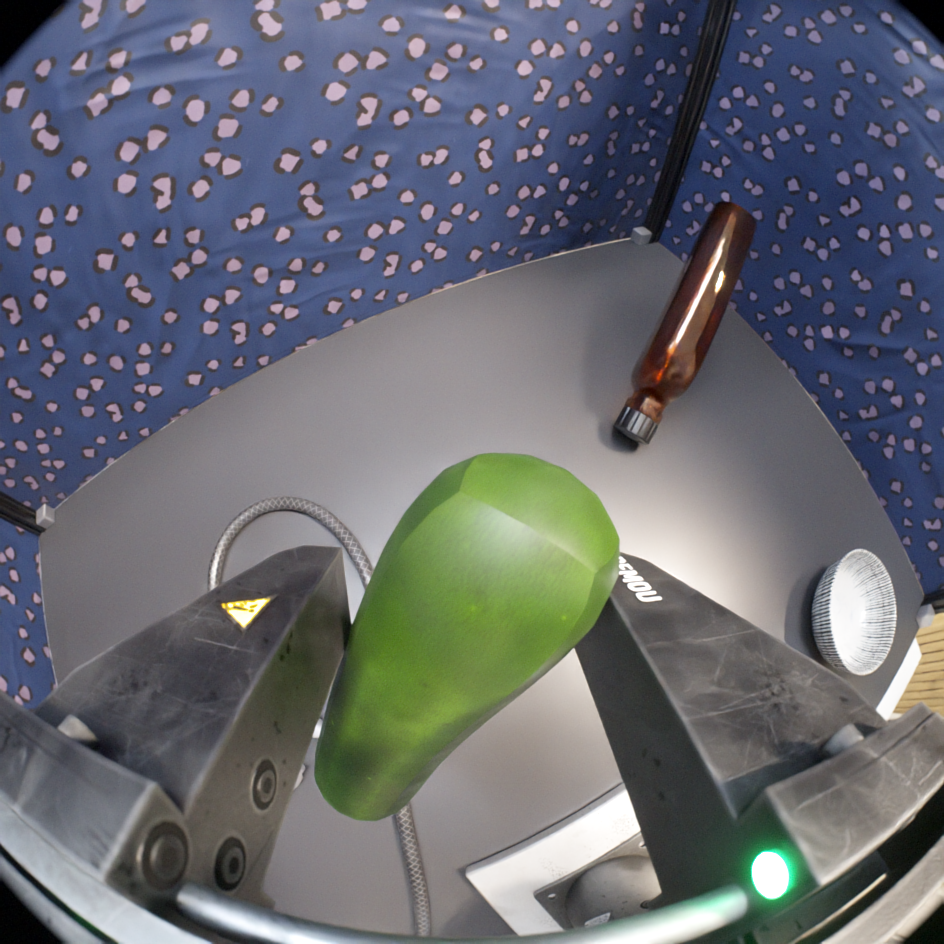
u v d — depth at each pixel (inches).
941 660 16.85
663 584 3.05
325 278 11.57
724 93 8.72
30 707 5.66
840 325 10.57
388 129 8.09
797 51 4.90
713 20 6.07
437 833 7.40
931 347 7.08
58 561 9.55
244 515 10.43
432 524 2.53
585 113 9.84
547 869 6.56
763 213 11.11
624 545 10.77
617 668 2.57
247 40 3.98
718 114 9.69
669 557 10.63
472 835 7.40
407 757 3.38
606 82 8.76
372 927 5.74
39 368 6.63
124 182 5.06
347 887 6.38
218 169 6.53
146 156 4.95
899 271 7.09
